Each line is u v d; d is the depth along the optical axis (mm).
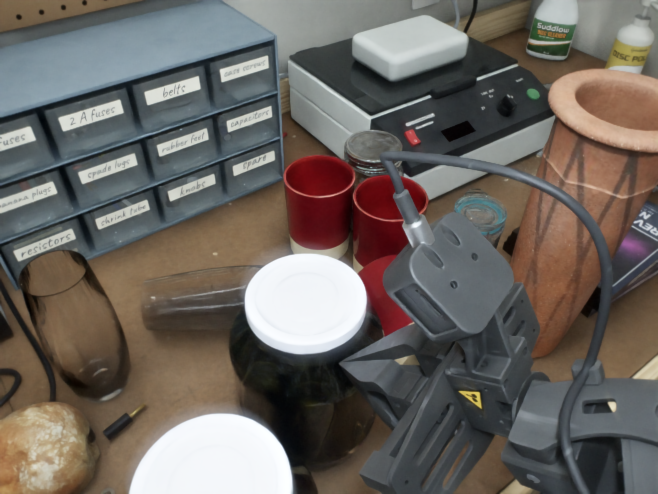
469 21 1040
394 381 329
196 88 661
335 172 694
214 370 591
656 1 931
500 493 501
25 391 571
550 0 1065
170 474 329
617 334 629
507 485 510
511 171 217
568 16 1064
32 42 663
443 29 843
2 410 555
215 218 767
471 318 249
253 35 682
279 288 434
